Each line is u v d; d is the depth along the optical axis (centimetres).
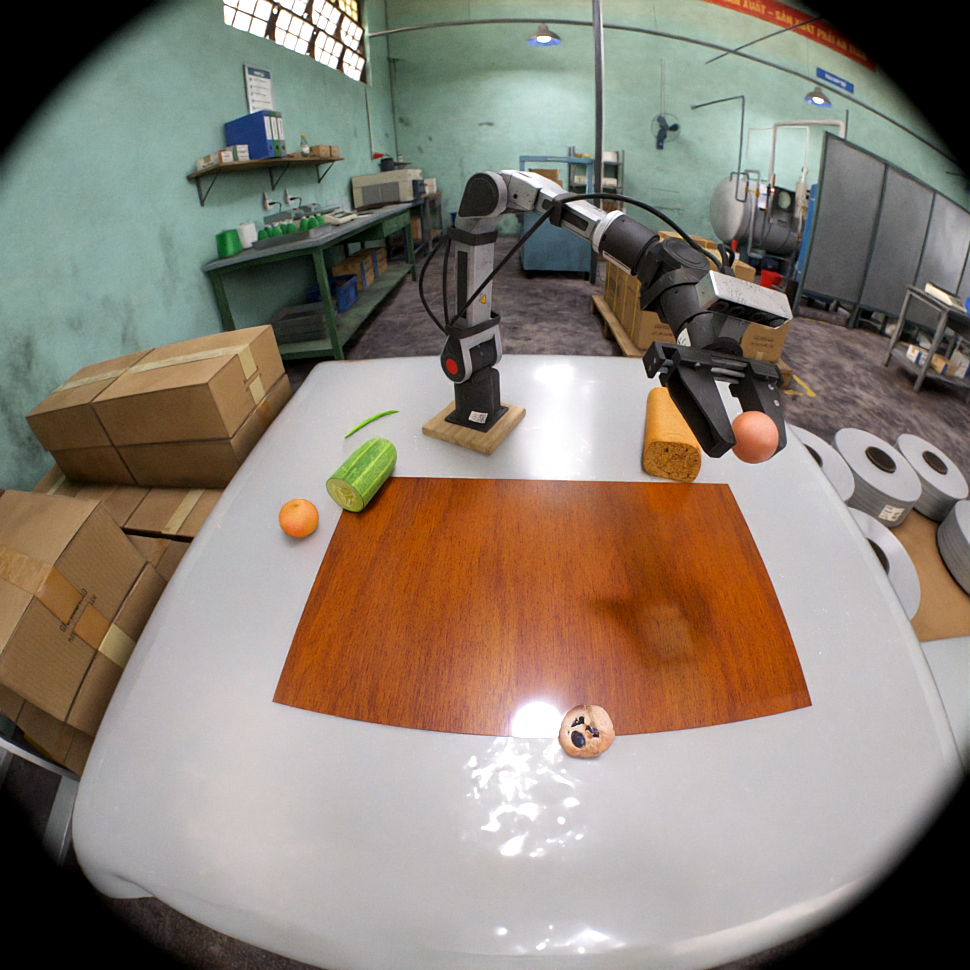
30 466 89.6
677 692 37.7
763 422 25.9
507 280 365.7
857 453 91.8
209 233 176.1
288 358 217.1
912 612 52.0
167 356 81.7
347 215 224.0
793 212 367.6
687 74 365.6
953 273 223.7
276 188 231.7
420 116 458.8
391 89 427.6
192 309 175.8
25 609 27.5
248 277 222.3
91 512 40.1
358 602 49.2
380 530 58.3
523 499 61.8
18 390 81.8
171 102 112.6
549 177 420.4
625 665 41.0
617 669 40.8
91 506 40.9
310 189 280.4
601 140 261.7
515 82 416.2
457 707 38.8
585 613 46.6
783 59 297.7
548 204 41.3
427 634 45.6
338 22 247.4
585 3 311.9
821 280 285.9
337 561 54.2
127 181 108.7
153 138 112.8
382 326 283.6
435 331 268.0
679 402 31.2
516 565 52.7
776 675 36.8
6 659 23.0
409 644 44.7
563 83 410.4
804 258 301.4
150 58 85.2
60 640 32.0
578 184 485.9
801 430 101.4
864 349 267.6
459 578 51.6
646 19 314.3
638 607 46.5
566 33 352.4
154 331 150.8
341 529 58.7
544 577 51.0
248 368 79.3
